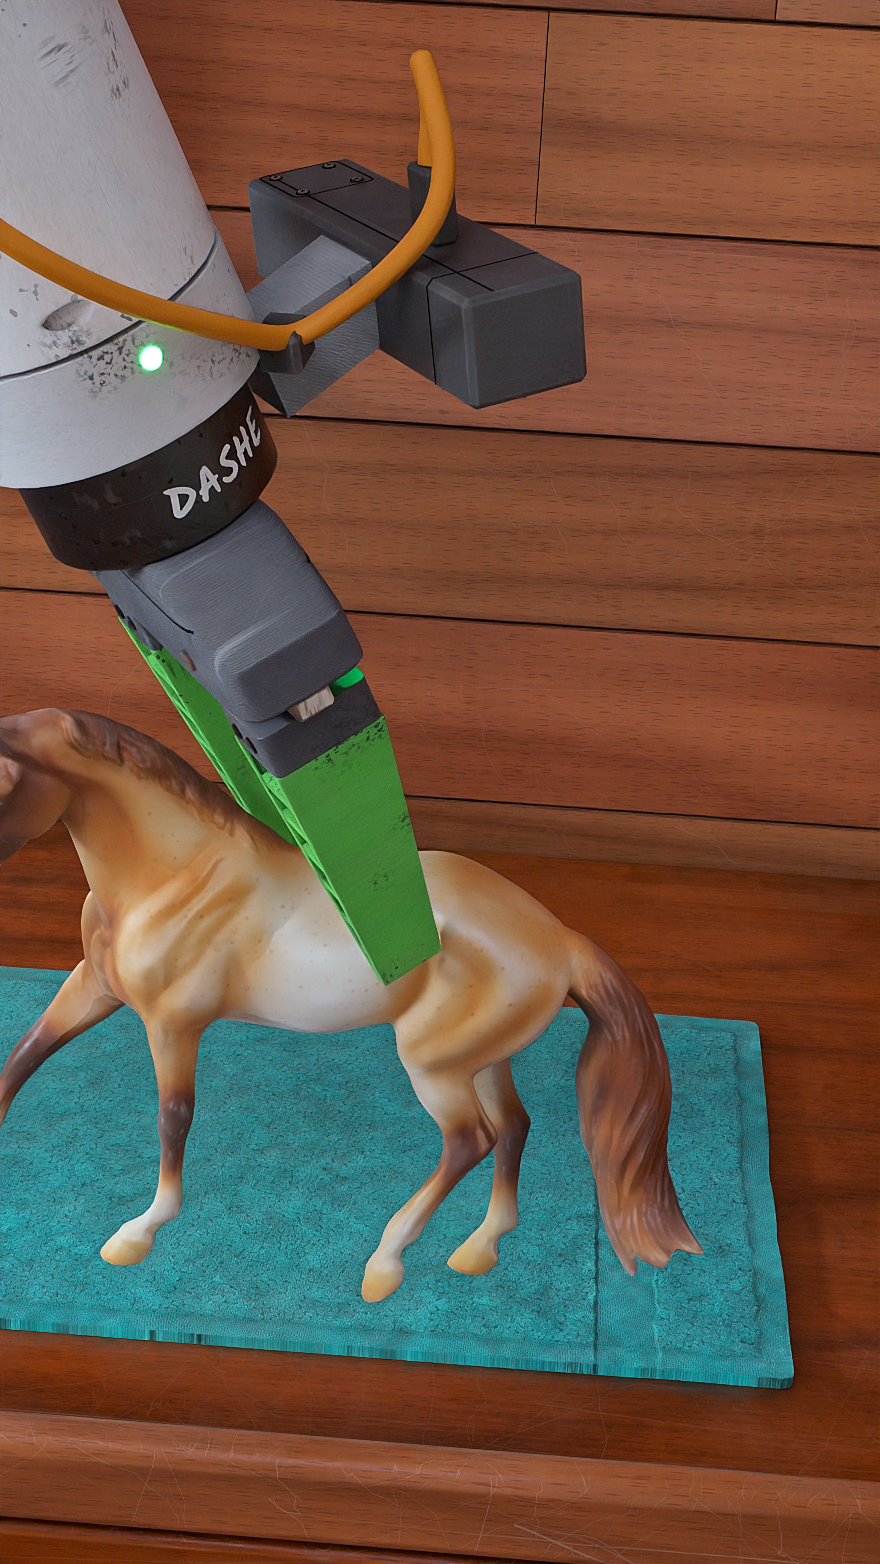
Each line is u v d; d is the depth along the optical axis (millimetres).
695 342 1063
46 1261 825
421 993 664
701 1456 755
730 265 1049
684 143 1032
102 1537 710
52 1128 903
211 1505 702
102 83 517
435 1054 669
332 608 566
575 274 553
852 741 1129
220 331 543
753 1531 694
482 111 1032
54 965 1030
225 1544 709
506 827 1156
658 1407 776
